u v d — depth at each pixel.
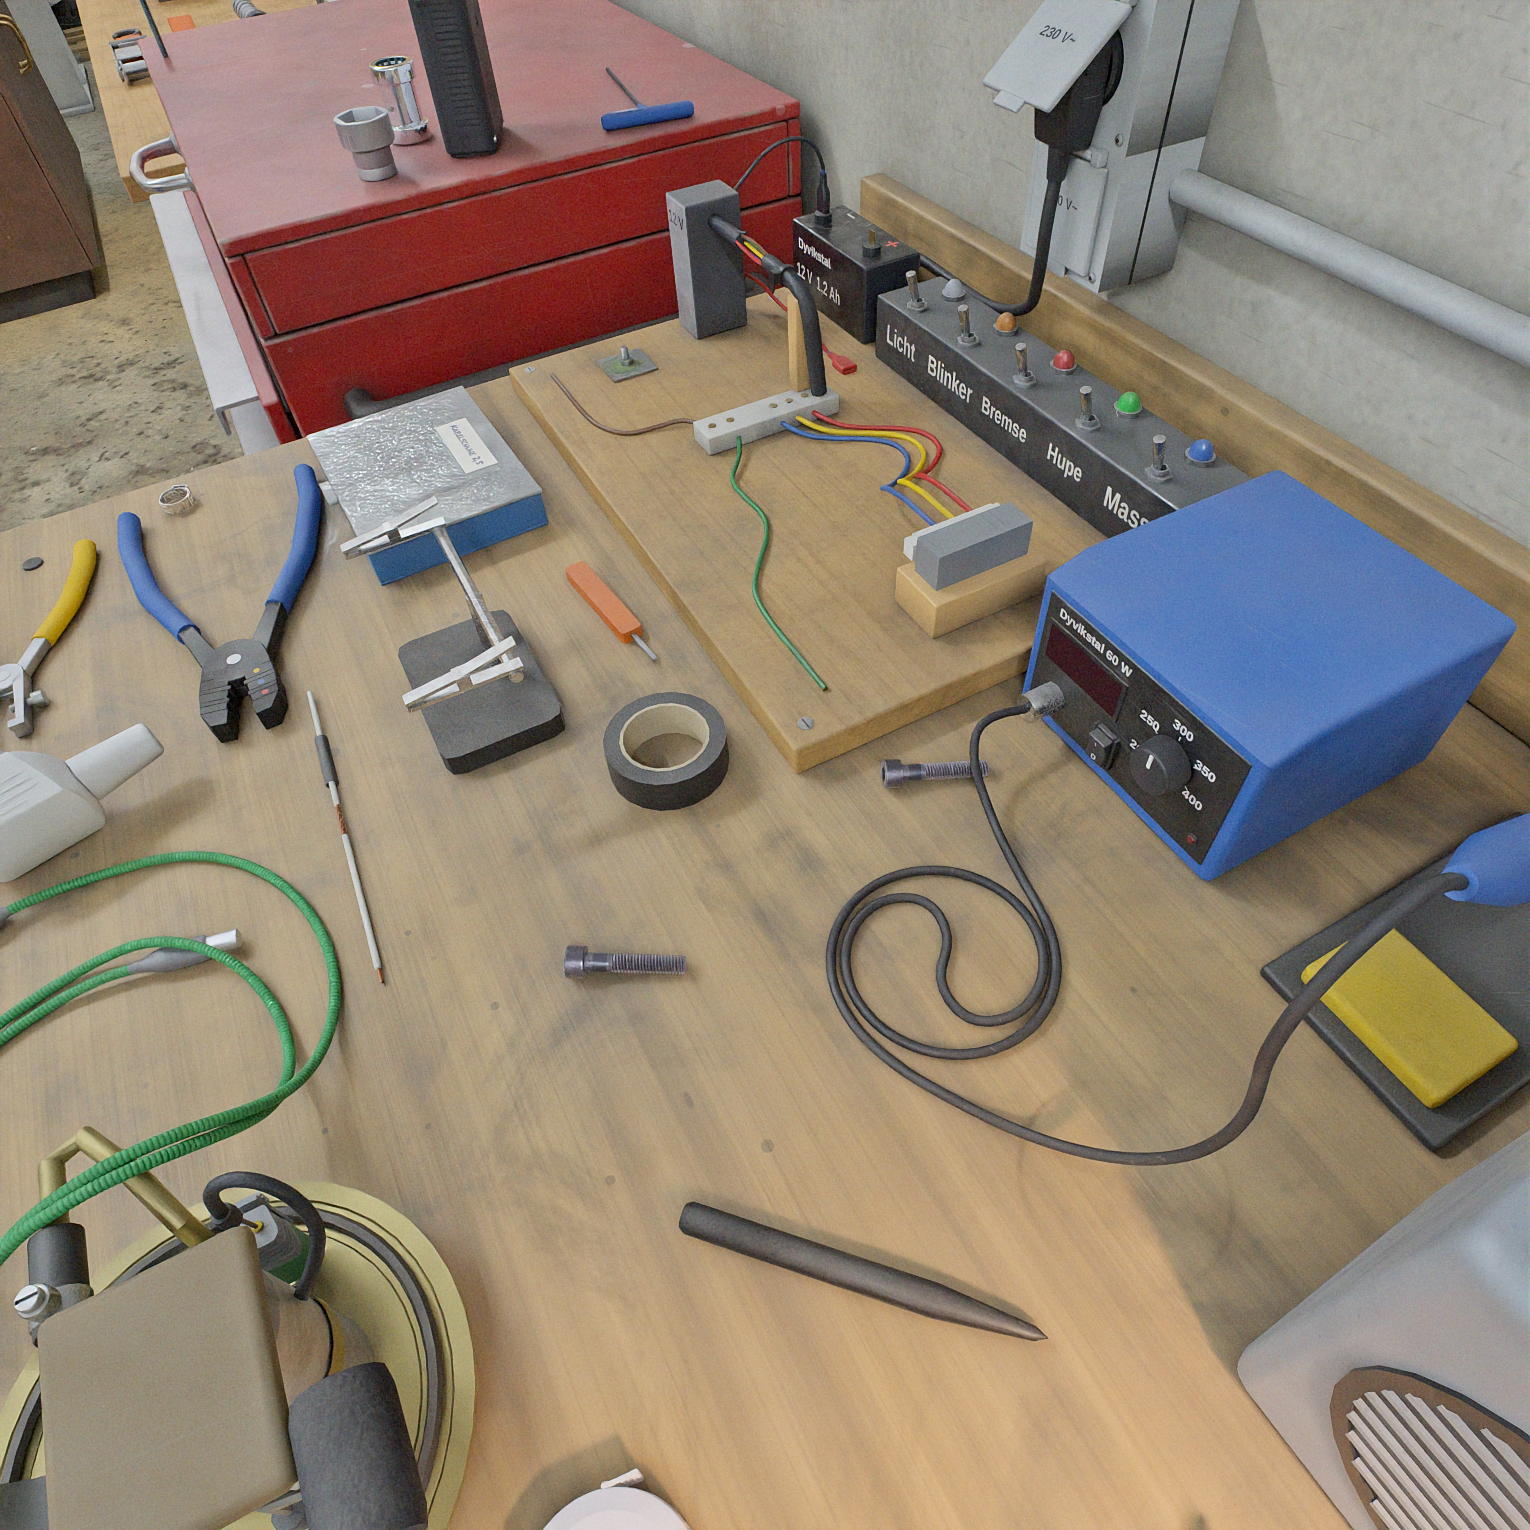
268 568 0.574
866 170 0.747
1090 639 0.406
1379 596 0.389
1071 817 0.432
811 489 0.566
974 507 0.548
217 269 0.903
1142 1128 0.345
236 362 0.793
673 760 0.464
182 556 0.586
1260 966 0.382
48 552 0.596
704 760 0.439
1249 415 0.508
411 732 0.484
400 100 0.715
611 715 0.485
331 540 0.588
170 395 2.527
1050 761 0.453
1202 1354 0.300
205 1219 0.321
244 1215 0.284
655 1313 0.315
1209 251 0.511
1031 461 0.555
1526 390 0.402
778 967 0.393
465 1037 0.380
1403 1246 0.232
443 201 0.686
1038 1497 0.279
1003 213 0.635
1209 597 0.394
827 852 0.427
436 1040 0.379
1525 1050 0.349
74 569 0.569
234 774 0.472
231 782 0.469
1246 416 0.510
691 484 0.575
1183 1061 0.360
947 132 0.651
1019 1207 0.330
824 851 0.427
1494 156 0.379
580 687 0.498
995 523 0.471
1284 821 0.393
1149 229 0.509
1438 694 0.380
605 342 0.690
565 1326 0.314
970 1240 0.325
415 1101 0.364
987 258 0.640
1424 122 0.396
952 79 0.627
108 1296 0.219
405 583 0.558
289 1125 0.360
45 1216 0.281
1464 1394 0.199
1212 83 0.466
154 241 3.192
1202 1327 0.305
